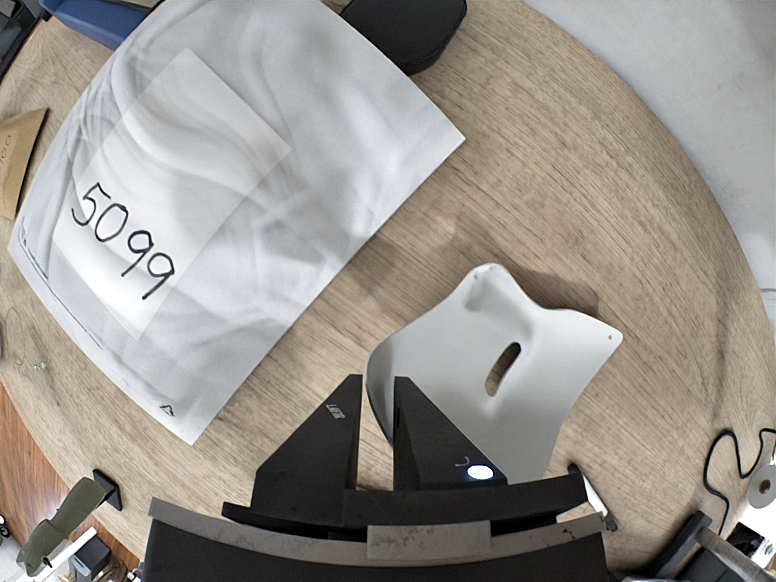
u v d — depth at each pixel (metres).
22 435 1.027
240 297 0.176
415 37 0.182
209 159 0.152
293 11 0.149
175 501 0.207
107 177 0.135
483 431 0.184
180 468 0.207
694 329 0.219
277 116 0.155
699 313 0.219
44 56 0.195
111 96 0.125
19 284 0.199
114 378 0.178
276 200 0.167
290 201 0.169
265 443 0.209
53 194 0.126
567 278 0.214
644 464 0.218
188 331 0.169
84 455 0.203
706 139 0.194
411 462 0.074
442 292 0.212
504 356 0.213
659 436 0.219
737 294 0.222
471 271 0.197
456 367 0.194
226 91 0.145
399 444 0.107
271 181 0.164
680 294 0.218
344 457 0.067
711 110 0.163
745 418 0.225
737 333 0.222
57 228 0.131
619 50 0.202
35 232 0.125
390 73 0.182
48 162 0.126
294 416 0.210
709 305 0.220
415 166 0.198
